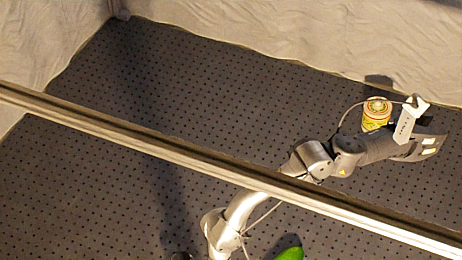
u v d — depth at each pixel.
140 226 2.171
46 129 2.404
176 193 2.237
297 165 1.547
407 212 2.172
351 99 2.442
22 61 2.340
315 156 1.535
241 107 2.435
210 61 2.566
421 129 1.661
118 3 2.678
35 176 2.292
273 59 2.563
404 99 2.442
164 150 1.302
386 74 2.435
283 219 2.170
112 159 2.322
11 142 2.376
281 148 2.328
